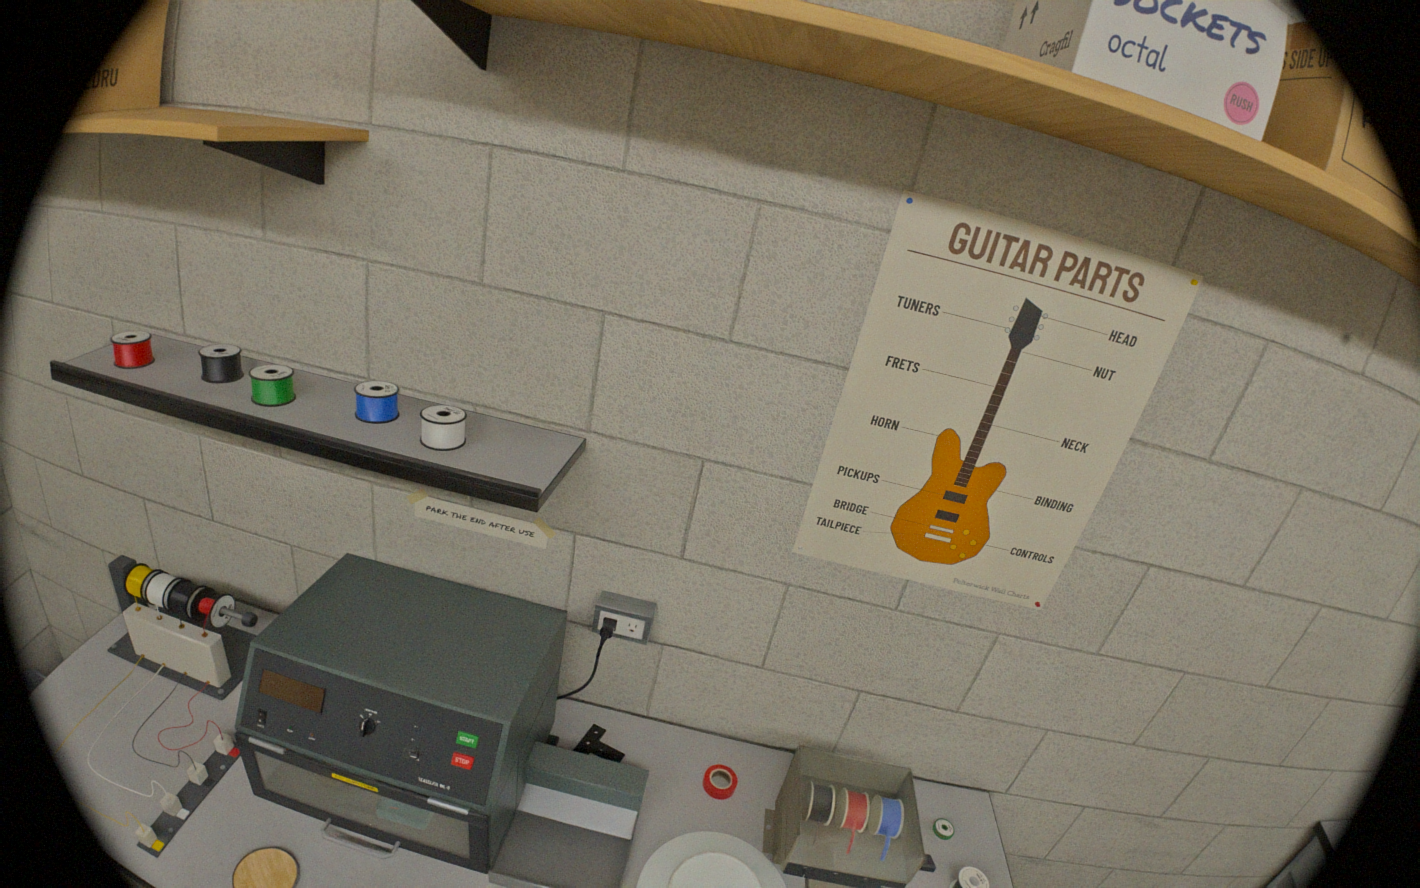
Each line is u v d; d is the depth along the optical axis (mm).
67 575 1414
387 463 869
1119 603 1083
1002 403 958
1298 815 1276
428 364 1043
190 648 1059
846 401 985
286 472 1172
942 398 965
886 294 911
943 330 923
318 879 859
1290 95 609
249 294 1026
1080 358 915
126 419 1172
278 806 941
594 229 922
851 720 1263
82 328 1096
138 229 996
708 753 1245
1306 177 525
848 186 860
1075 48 536
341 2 819
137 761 920
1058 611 1103
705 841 1061
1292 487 955
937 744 1267
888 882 965
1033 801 1313
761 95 824
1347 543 982
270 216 964
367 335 1033
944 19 759
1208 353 889
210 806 902
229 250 996
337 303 1015
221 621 1077
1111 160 802
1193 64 523
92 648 1080
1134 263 850
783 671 1229
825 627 1173
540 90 850
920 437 996
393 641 950
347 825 918
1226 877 1387
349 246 972
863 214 873
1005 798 1316
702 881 986
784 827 1036
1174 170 756
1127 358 906
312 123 854
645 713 1319
